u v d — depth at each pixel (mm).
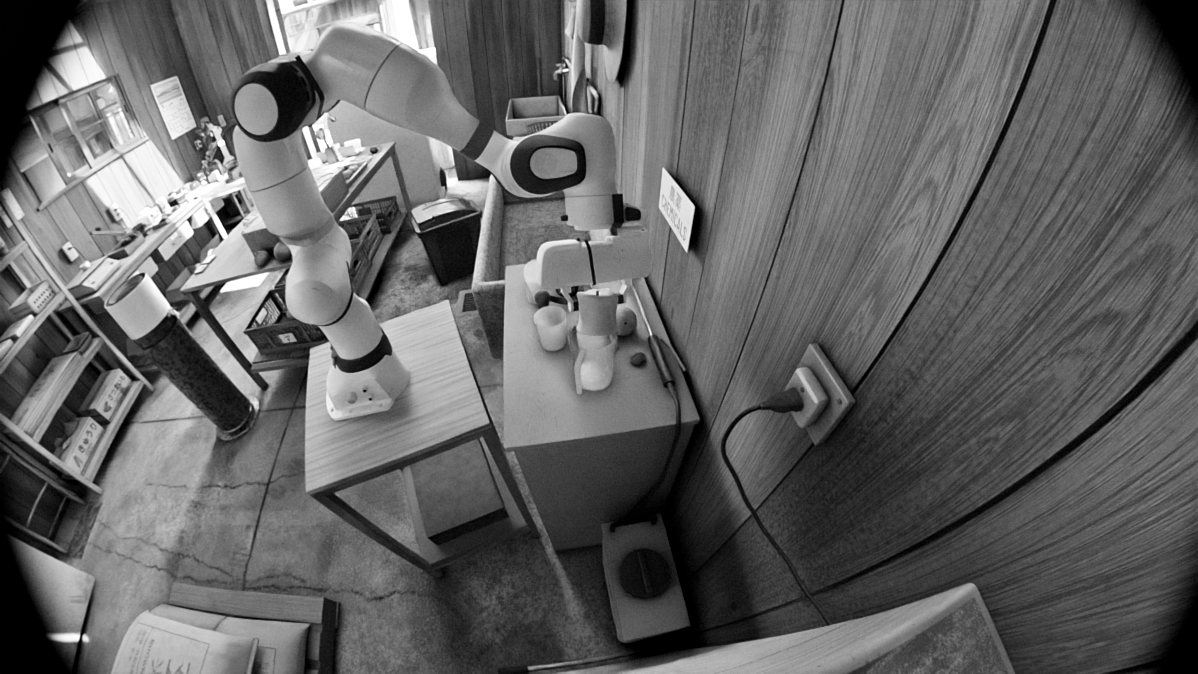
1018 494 178
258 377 1726
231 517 1266
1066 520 141
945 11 167
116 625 752
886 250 290
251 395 1731
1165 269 84
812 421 393
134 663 480
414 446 740
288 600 1002
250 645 728
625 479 964
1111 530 111
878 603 310
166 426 1529
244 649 703
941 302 240
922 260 254
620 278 665
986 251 195
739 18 423
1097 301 125
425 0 6304
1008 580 176
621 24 882
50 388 908
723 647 576
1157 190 81
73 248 1189
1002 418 194
